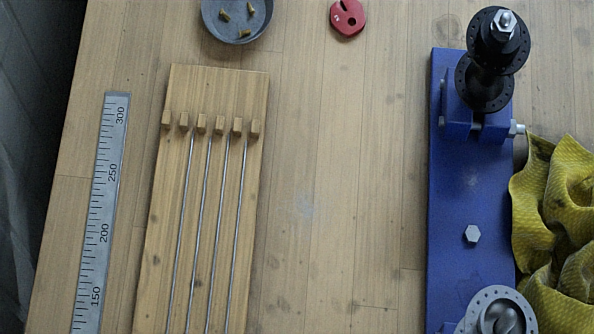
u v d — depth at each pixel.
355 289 0.727
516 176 0.746
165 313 0.706
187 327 0.700
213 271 0.717
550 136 0.779
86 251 0.738
